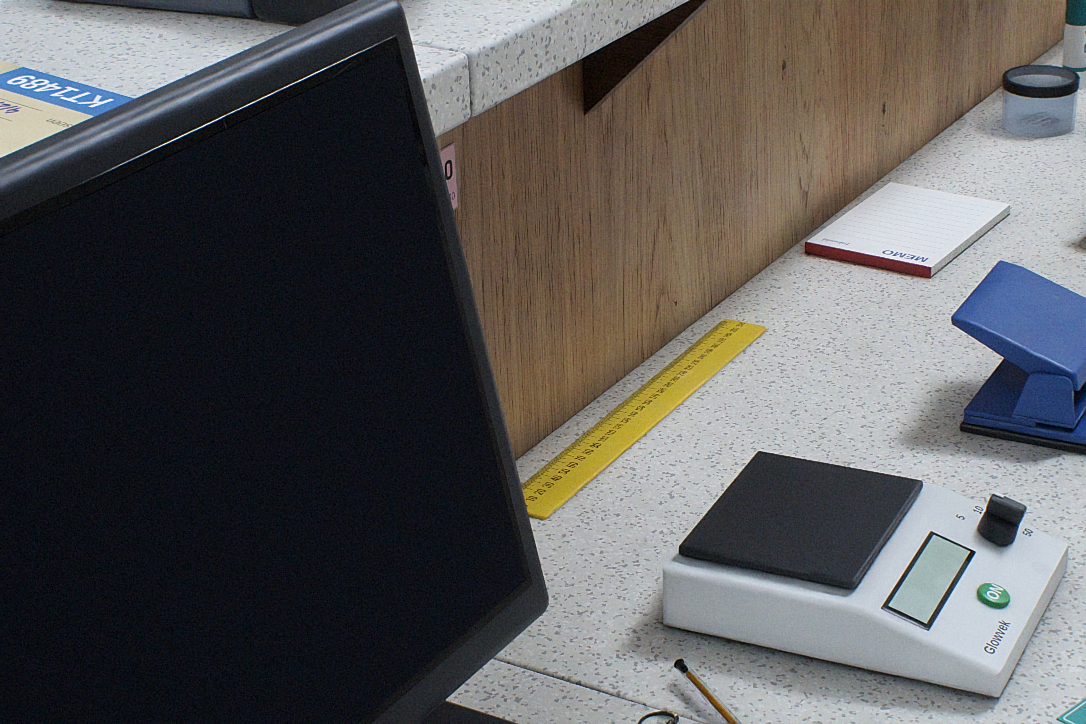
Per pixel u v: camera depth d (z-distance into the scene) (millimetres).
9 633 775
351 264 926
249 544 875
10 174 782
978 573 1260
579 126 1454
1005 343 1446
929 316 1645
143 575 828
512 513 1018
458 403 985
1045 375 1438
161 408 836
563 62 1184
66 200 799
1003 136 1981
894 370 1566
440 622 973
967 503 1317
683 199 1599
